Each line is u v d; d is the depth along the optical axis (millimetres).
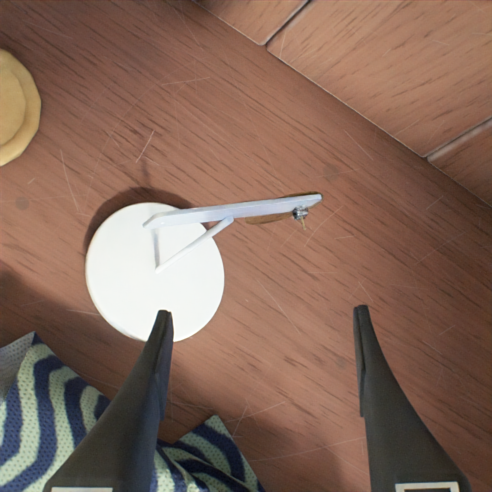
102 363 389
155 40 440
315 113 467
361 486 424
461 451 451
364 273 454
